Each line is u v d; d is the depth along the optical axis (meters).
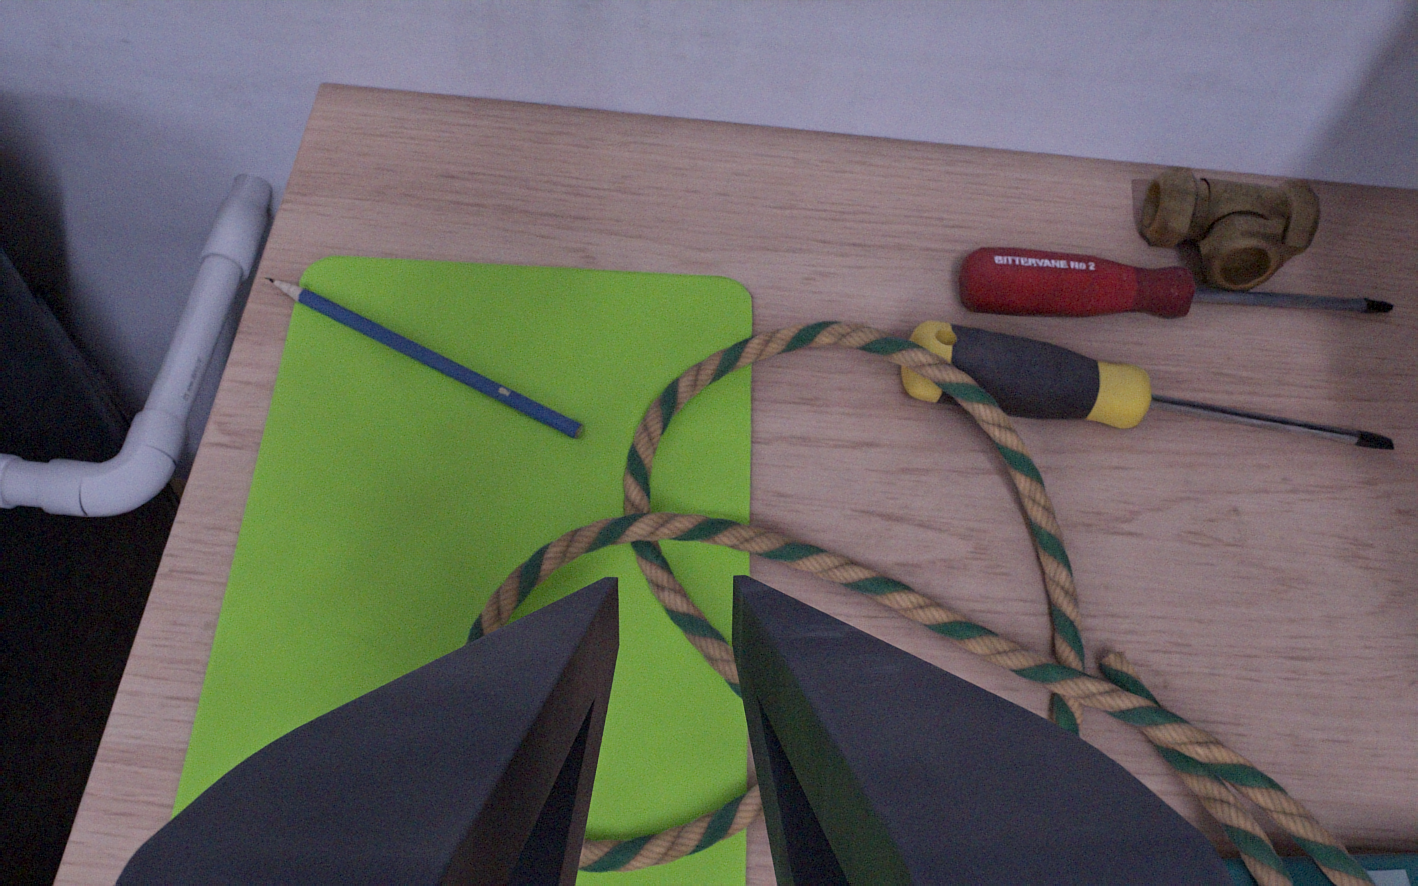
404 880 0.070
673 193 0.562
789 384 0.513
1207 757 0.413
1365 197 0.582
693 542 0.473
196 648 0.444
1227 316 0.543
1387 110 0.546
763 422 0.504
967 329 0.497
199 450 0.485
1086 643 0.462
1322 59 0.524
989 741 0.089
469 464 0.485
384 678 0.440
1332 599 0.477
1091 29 0.521
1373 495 0.501
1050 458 0.502
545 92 0.581
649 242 0.547
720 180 0.567
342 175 0.557
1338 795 0.438
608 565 0.466
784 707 0.112
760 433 0.501
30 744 0.673
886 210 0.563
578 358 0.512
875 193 0.568
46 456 0.657
